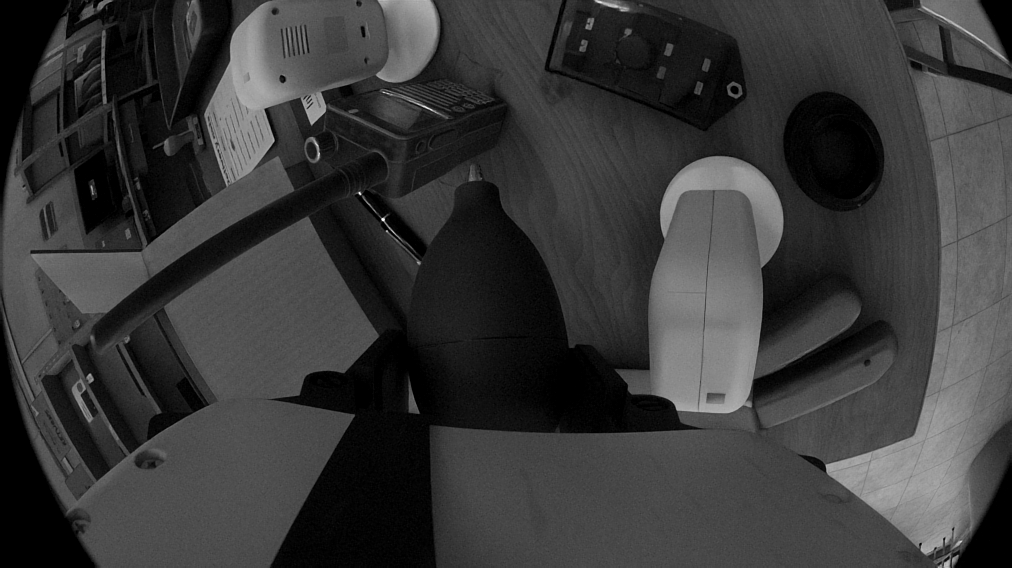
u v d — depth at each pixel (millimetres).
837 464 1027
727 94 178
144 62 1169
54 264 125
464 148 218
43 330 661
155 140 1318
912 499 858
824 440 239
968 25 78
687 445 52
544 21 204
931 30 363
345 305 298
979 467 491
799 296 197
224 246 105
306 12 159
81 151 998
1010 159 299
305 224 285
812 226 188
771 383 217
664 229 228
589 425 97
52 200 794
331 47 182
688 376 119
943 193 538
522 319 108
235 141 405
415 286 121
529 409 103
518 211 273
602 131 223
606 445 53
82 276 174
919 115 119
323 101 283
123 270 211
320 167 344
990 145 357
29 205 588
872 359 164
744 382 112
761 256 206
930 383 716
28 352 495
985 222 450
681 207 161
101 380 1008
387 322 381
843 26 126
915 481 831
